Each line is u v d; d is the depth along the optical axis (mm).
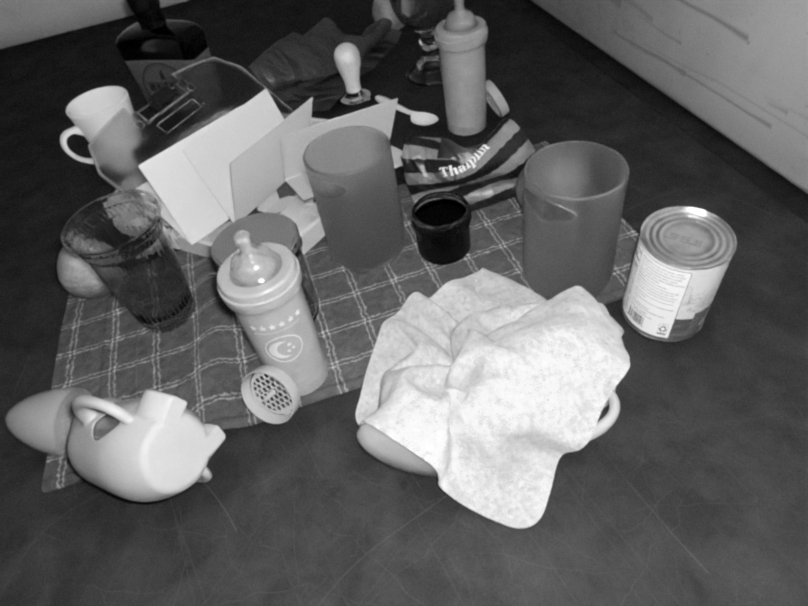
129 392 608
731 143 765
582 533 456
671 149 770
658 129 804
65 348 664
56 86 1175
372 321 629
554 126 843
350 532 481
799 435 486
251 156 673
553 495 480
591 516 464
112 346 656
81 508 529
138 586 474
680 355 554
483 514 472
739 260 624
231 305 480
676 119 818
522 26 1077
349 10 1240
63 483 544
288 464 531
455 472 480
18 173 957
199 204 712
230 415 562
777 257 620
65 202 879
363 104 950
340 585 454
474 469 481
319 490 510
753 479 467
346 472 518
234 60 1145
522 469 483
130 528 510
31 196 903
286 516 498
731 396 518
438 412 468
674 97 838
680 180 725
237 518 503
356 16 1213
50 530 518
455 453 483
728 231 514
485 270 642
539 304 580
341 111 954
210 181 703
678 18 781
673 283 508
